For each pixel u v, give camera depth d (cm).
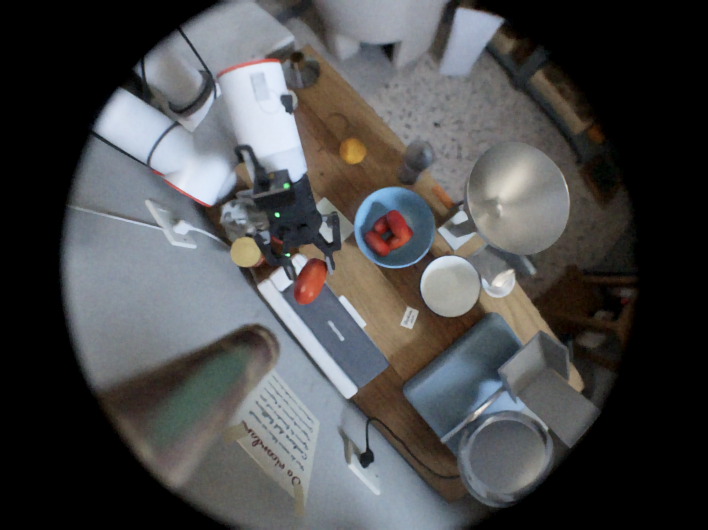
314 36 167.1
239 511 21.0
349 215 73.0
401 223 64.5
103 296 25.2
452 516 65.6
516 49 145.0
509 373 53.5
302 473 33.3
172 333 31.8
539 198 44.9
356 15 116.1
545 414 52.7
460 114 164.0
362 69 165.7
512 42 140.7
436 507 62.5
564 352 47.5
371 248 67.6
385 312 71.9
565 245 160.2
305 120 74.2
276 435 35.0
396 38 134.7
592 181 158.9
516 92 164.7
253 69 25.2
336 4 111.0
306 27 167.5
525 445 50.6
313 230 39.1
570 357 53.1
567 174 162.1
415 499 56.5
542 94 152.3
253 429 32.1
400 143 73.7
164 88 44.1
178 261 45.0
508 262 56.1
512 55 153.6
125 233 35.8
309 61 71.9
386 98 164.7
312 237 39.5
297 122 74.2
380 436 70.8
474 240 72.5
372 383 71.1
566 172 162.2
